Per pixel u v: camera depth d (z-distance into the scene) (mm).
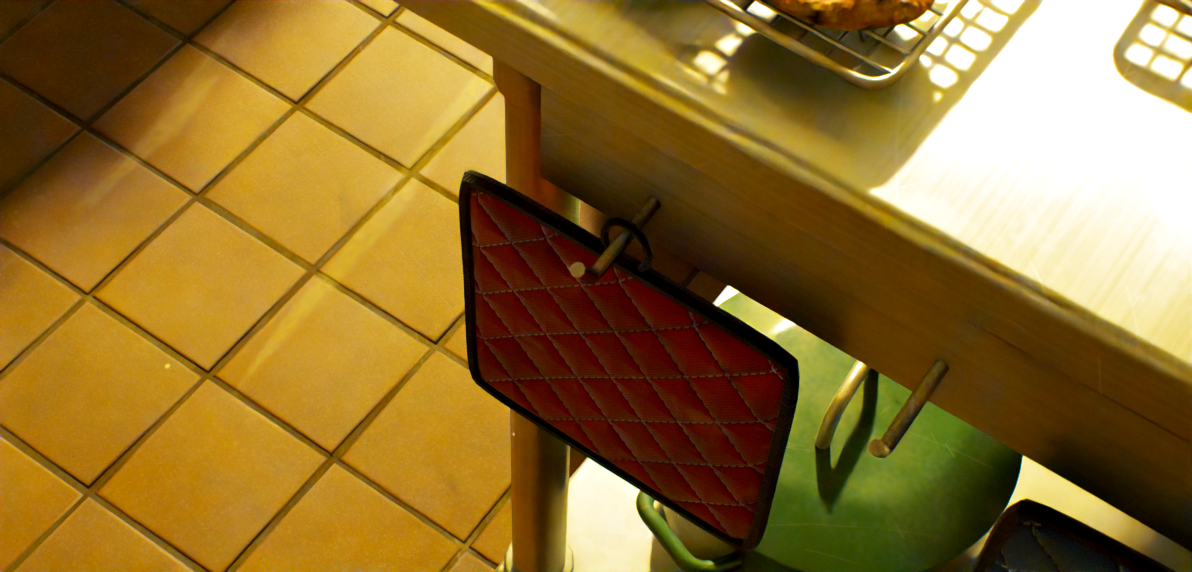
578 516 1329
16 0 1945
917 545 1177
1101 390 671
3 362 1677
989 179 688
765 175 702
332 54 1917
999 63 723
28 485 1605
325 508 1599
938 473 1197
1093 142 700
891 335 746
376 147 1845
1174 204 683
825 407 1219
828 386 1229
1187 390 642
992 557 773
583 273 740
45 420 1643
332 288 1740
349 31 1937
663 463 899
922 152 694
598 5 734
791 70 717
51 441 1630
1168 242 673
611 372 865
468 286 899
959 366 732
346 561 1570
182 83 1885
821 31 730
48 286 1729
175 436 1637
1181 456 686
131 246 1760
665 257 1776
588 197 814
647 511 1206
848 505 1180
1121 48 730
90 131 1845
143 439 1637
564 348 880
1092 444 715
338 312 1723
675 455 883
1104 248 670
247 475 1616
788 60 720
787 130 699
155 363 1682
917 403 726
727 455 848
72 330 1700
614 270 798
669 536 1195
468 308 917
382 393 1672
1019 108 709
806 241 735
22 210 1781
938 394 755
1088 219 678
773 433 813
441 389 1676
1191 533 718
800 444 1203
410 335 1713
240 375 1678
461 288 1745
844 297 747
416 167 1834
